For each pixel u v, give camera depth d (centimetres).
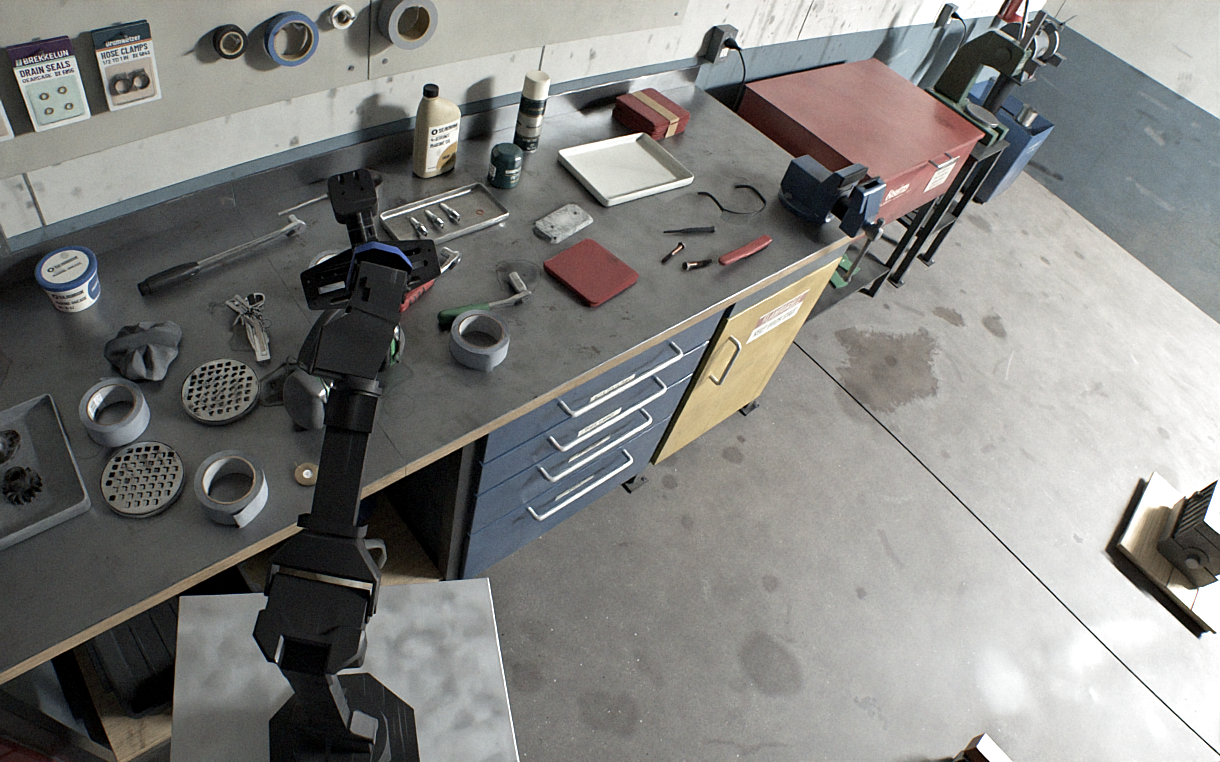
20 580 90.0
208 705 89.4
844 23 266.5
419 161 164.7
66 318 121.1
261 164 147.5
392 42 139.4
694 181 191.1
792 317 213.4
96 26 102.9
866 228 182.5
